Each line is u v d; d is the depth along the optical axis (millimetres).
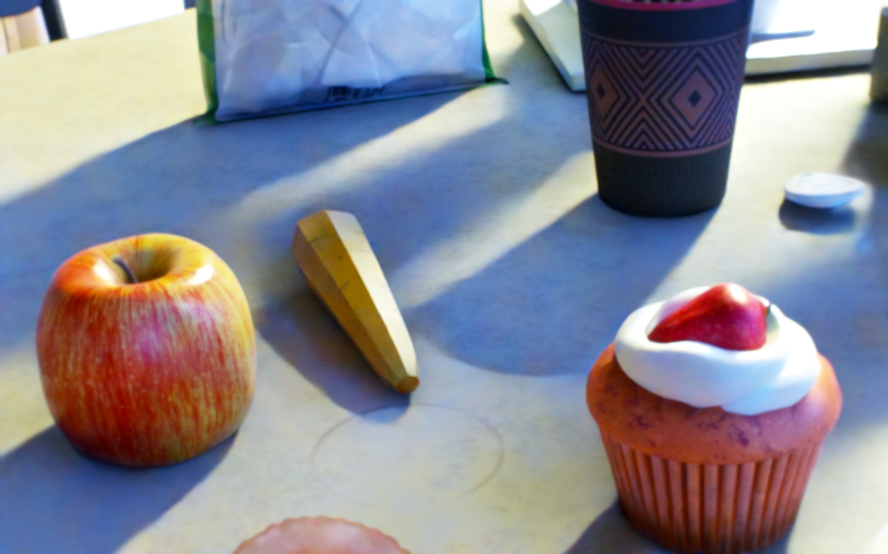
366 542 339
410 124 805
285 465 504
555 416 524
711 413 423
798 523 460
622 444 436
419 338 581
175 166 765
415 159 758
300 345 581
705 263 630
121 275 514
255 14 797
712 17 625
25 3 1351
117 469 507
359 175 741
